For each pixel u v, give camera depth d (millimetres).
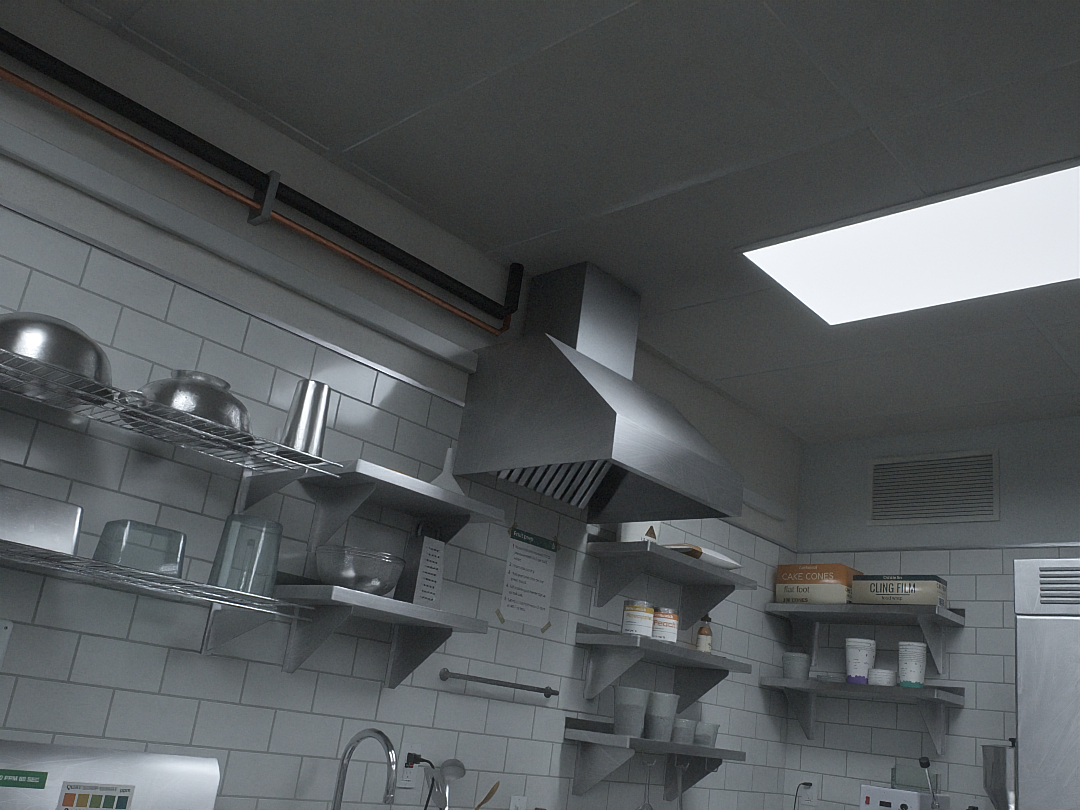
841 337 3230
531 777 2882
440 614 2360
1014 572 2941
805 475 4338
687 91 2112
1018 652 2857
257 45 2154
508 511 2943
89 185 2067
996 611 3590
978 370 3335
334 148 2533
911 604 3599
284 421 2397
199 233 2250
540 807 2895
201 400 1933
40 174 2024
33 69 2037
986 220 2408
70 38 2104
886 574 3930
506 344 2810
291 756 2300
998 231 2449
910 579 3632
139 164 2193
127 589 2057
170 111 2265
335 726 2400
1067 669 2751
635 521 3066
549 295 3012
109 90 2094
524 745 2876
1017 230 2432
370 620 2518
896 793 3318
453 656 2715
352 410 2555
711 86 2084
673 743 2994
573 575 3131
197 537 2190
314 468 2087
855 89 2028
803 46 1931
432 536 2604
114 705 2007
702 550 3280
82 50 2122
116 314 2111
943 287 2772
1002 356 3198
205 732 2148
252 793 2213
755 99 2106
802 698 3913
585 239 2820
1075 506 3518
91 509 2021
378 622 2536
